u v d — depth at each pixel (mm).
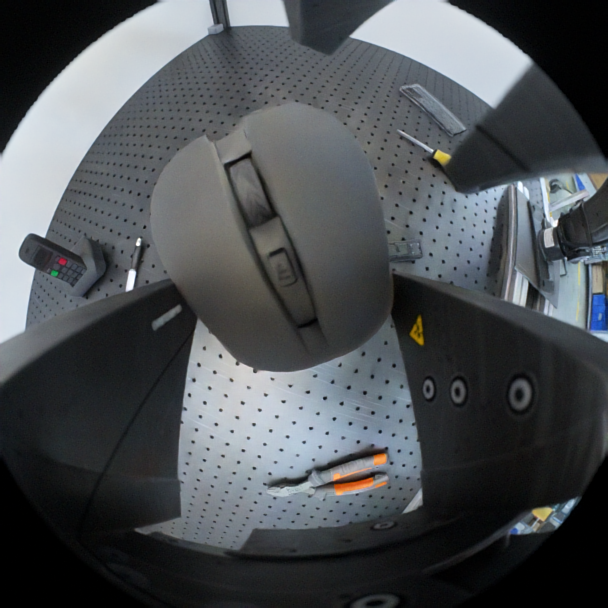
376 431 332
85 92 187
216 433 322
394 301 93
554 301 310
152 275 327
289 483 323
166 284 67
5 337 223
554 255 269
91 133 303
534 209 308
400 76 367
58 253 219
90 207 327
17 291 259
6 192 127
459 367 51
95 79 181
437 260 346
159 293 61
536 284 308
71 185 323
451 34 200
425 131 358
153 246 329
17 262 240
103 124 322
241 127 342
